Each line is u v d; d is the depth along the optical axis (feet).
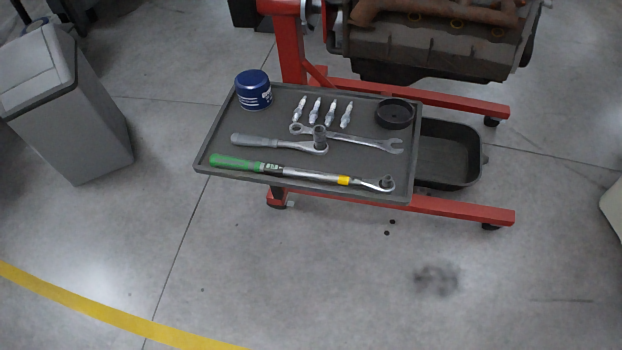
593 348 3.856
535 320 4.226
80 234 5.323
